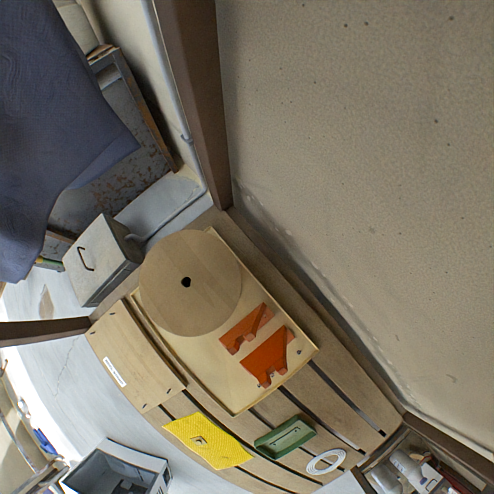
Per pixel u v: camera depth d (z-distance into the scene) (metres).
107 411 0.497
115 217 0.717
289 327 0.414
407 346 0.237
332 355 0.400
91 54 0.203
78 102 0.125
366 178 0.147
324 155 0.172
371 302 0.279
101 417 0.481
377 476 0.246
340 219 0.223
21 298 0.592
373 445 0.301
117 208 0.690
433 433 0.170
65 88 0.094
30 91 0.057
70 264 0.486
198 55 0.116
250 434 0.343
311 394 0.374
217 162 0.303
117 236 0.542
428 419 0.252
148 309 0.278
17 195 0.123
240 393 0.372
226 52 0.141
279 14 0.067
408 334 0.219
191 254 0.301
